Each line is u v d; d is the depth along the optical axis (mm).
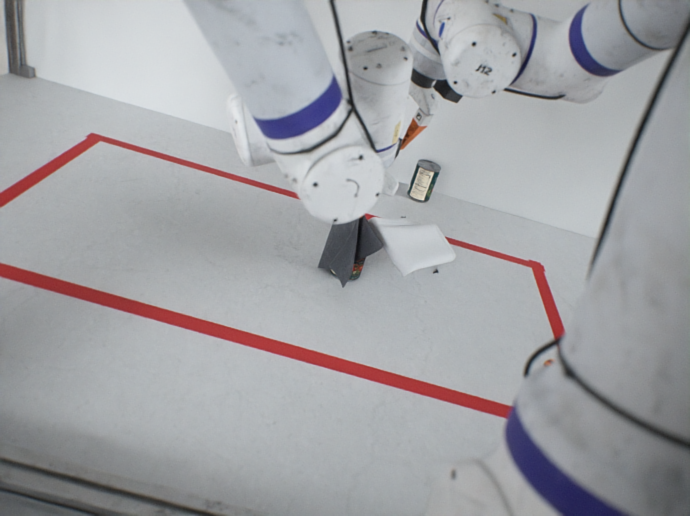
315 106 534
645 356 295
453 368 953
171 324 867
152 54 1485
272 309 962
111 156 1277
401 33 1383
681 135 284
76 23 1466
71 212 1051
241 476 677
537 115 1447
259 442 725
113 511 566
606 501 303
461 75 717
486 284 1225
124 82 1535
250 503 651
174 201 1181
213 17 464
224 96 1521
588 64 692
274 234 1172
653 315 291
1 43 2251
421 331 1018
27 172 1129
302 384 831
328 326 962
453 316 1086
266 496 664
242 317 924
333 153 569
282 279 1044
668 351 287
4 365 724
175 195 1203
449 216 1478
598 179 1517
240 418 750
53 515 583
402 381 893
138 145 1360
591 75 711
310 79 518
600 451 313
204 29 483
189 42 1457
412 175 1575
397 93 714
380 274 1147
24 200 1044
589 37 665
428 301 1108
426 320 1052
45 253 932
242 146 696
